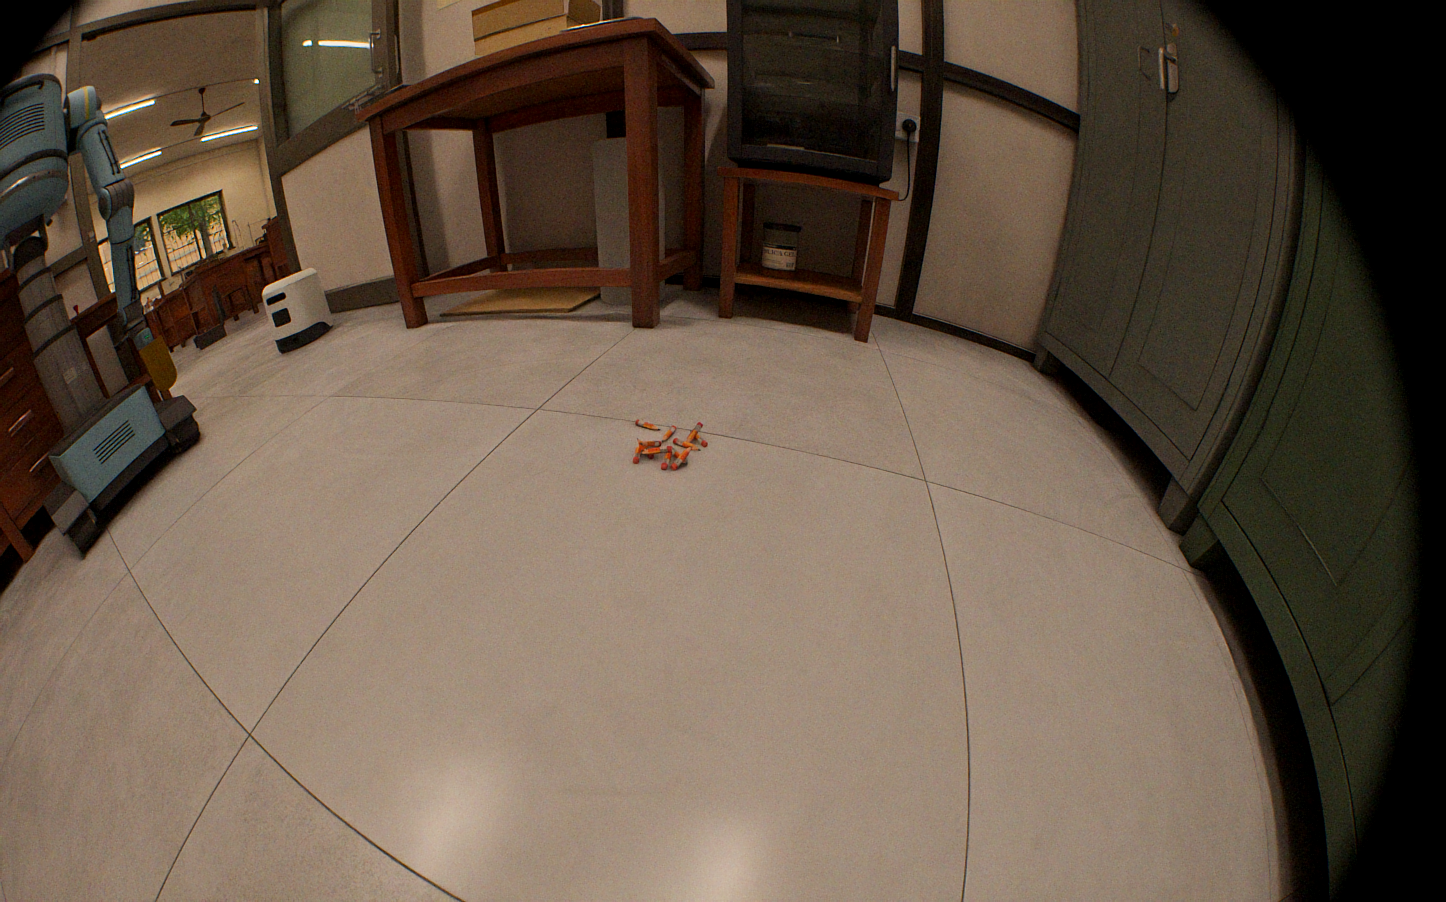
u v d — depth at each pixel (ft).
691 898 0.722
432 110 2.224
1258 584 0.650
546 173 4.037
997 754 0.859
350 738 0.961
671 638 1.208
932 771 0.865
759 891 0.721
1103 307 1.992
